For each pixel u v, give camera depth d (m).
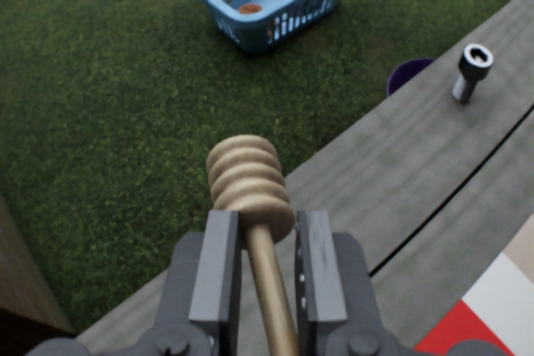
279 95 1.468
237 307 0.095
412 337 0.315
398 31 1.584
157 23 1.665
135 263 1.234
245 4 1.587
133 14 1.703
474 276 0.332
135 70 1.557
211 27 1.632
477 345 0.063
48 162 1.403
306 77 1.497
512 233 0.346
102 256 1.244
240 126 1.420
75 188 1.352
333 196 0.371
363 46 1.553
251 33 1.412
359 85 1.473
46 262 1.243
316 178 0.379
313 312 0.074
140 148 1.404
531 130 0.391
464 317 0.315
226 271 0.083
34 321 0.919
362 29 1.593
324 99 1.452
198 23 1.648
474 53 0.369
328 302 0.076
